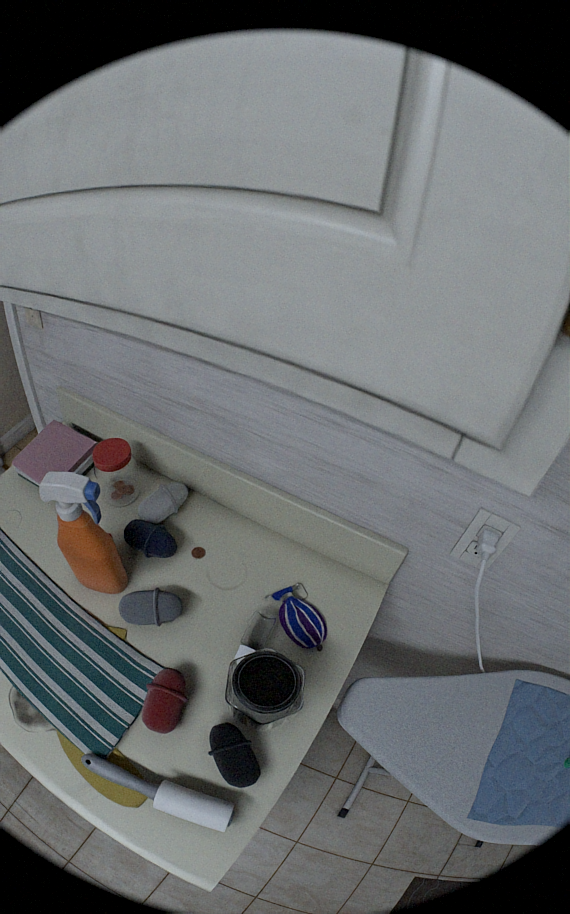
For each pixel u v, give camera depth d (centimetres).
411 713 57.8
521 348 9.5
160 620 58.8
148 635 60.1
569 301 8.2
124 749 46.5
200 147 10.0
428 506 57.7
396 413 15.3
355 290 11.0
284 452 64.8
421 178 8.0
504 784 46.7
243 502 75.1
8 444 201.9
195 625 62.5
